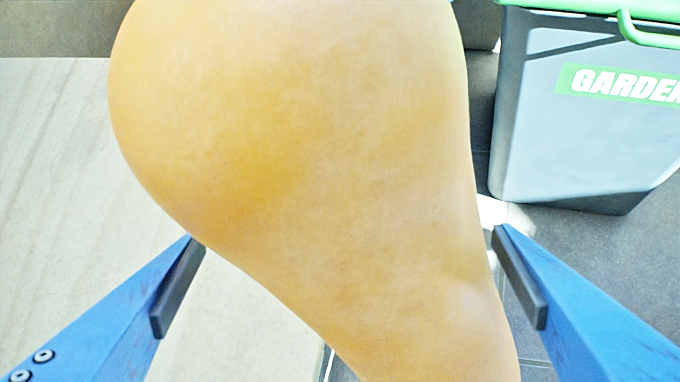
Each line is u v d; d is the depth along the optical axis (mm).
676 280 998
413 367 96
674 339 951
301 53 69
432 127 81
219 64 70
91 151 482
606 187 960
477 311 98
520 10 598
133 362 82
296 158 74
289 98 70
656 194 1081
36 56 819
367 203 79
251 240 83
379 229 82
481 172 1170
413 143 79
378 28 73
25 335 412
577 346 75
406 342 93
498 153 950
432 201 85
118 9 1014
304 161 74
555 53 646
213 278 408
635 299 998
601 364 67
